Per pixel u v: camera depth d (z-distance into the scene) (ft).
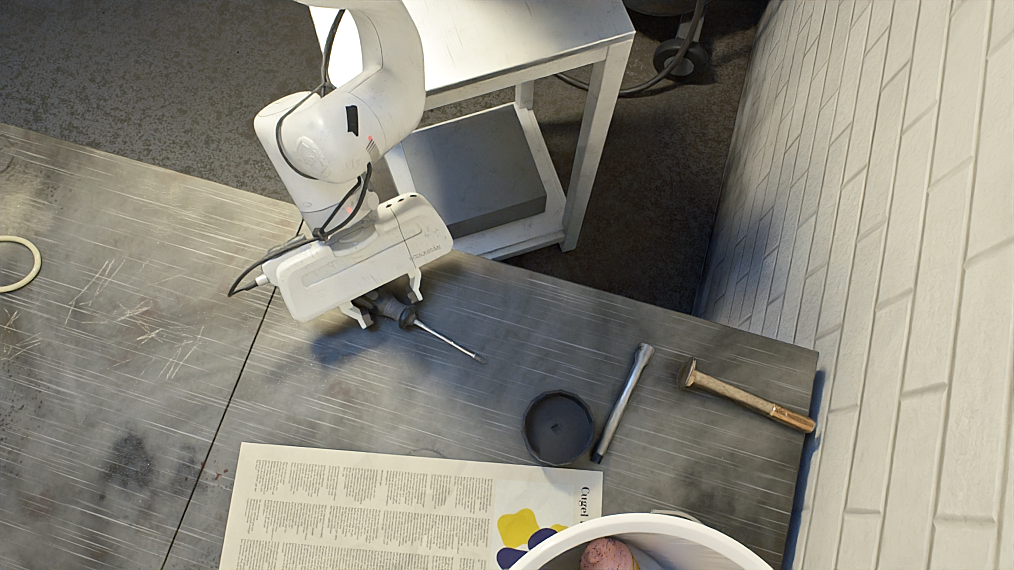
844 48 3.601
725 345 2.634
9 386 2.616
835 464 2.373
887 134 2.729
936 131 2.323
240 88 6.363
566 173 6.084
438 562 2.419
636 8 5.851
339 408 2.581
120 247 2.773
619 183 6.051
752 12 6.544
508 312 2.679
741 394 2.501
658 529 1.635
